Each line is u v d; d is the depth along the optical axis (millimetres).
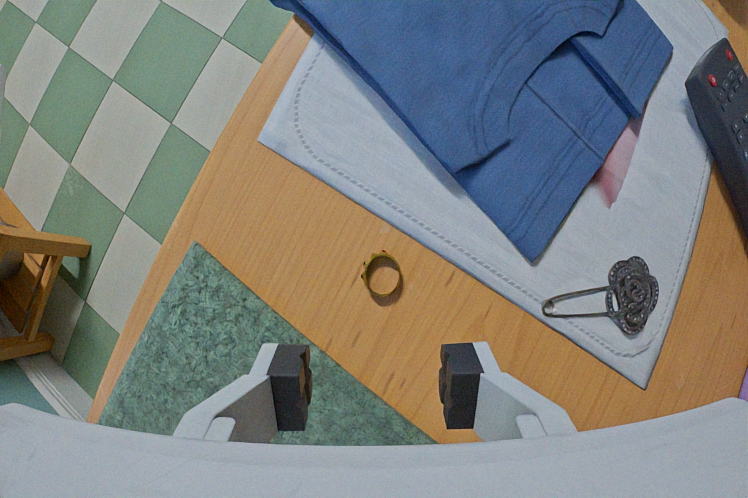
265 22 1115
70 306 1054
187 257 185
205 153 1090
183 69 1099
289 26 197
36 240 817
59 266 957
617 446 60
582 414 193
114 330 1057
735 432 55
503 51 193
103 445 59
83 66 1089
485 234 195
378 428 185
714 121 184
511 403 88
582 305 195
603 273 196
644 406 195
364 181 194
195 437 74
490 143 190
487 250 195
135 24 1101
